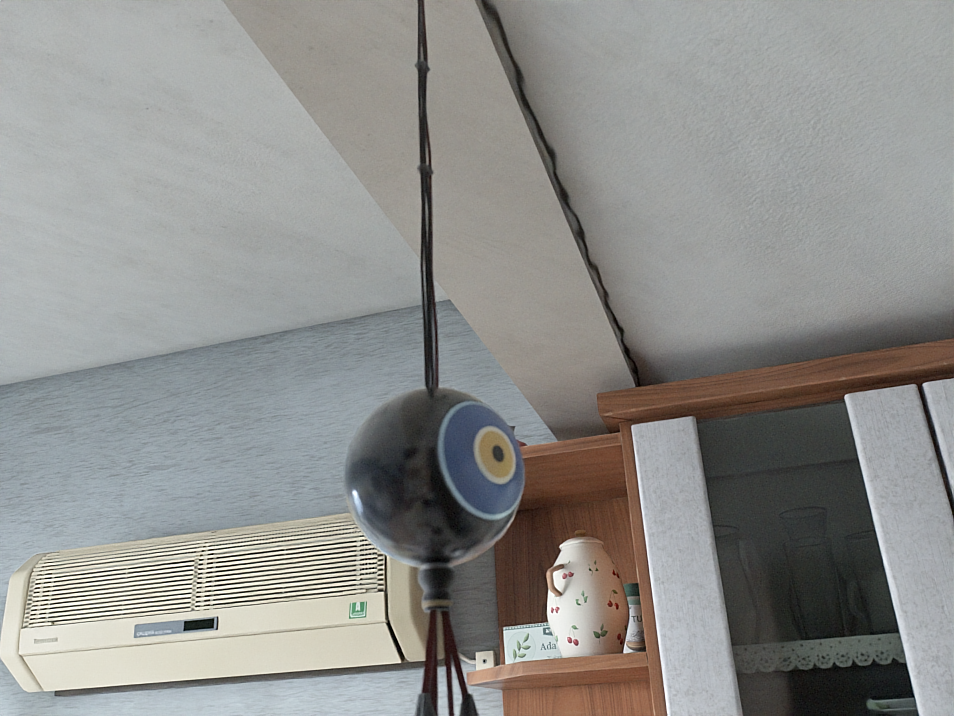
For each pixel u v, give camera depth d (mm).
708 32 677
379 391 1743
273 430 1784
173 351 1939
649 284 1049
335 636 1408
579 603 1223
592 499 1503
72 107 1207
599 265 1001
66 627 1538
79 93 1182
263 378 1841
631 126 776
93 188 1378
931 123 793
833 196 894
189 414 1864
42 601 1578
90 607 1543
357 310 1801
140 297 1707
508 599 1495
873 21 675
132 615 1511
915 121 789
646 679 1360
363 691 1523
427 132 515
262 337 1883
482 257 943
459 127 743
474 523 393
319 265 1628
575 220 912
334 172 1370
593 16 656
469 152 775
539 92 730
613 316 1122
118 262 1585
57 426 1963
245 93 1198
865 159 838
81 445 1921
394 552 404
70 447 1929
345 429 1734
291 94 1204
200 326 1834
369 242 1563
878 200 905
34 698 1716
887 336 1223
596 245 960
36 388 2026
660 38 680
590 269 1009
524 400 1640
